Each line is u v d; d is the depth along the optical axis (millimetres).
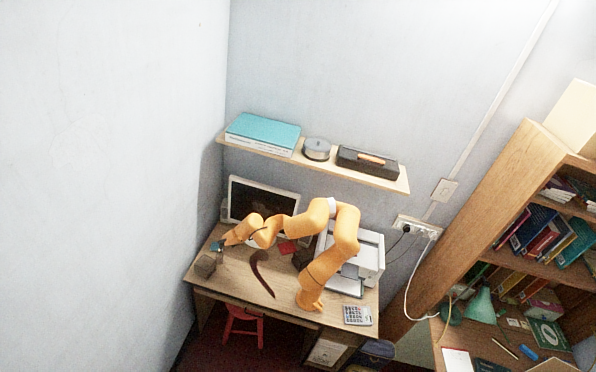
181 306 1487
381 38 1030
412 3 938
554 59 930
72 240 617
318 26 1050
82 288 687
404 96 1142
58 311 617
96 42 532
